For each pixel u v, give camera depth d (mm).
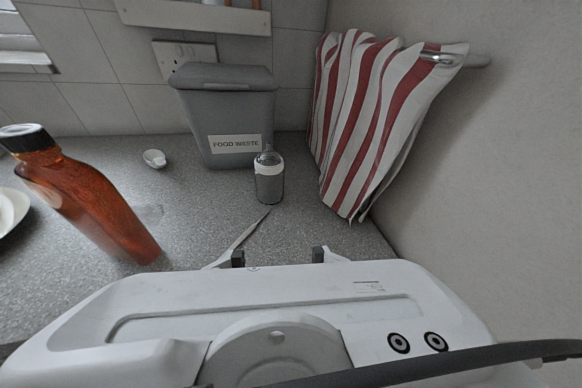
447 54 194
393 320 87
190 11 426
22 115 527
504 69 192
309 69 613
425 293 104
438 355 53
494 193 212
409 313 93
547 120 169
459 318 87
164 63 498
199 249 332
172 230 358
